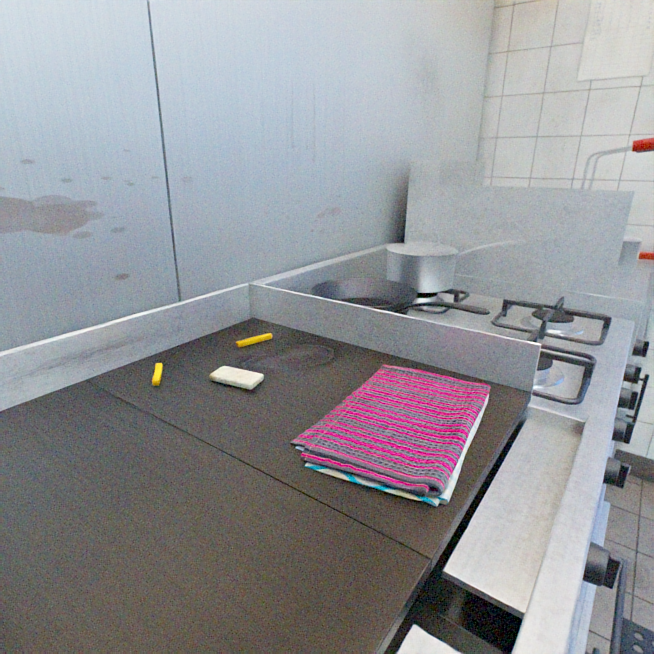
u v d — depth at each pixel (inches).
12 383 22.48
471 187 46.59
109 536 14.85
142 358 28.22
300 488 17.10
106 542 14.62
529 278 45.73
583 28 61.25
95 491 16.86
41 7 21.40
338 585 13.20
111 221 26.32
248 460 18.68
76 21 22.71
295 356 28.61
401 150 52.79
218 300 32.49
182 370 26.64
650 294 54.17
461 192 47.31
